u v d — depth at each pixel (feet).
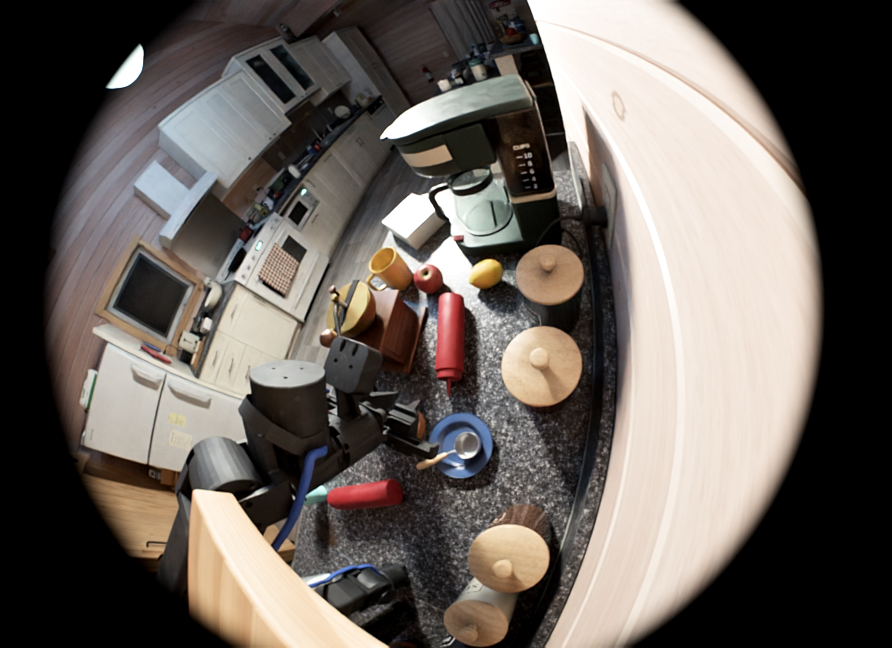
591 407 1.137
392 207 8.868
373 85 9.999
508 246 1.786
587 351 1.298
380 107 10.719
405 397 1.715
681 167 0.259
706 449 0.185
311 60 7.241
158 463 2.892
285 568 0.174
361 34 8.391
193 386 4.220
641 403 0.542
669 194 0.338
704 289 0.253
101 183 2.440
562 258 1.126
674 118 0.222
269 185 7.431
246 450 0.537
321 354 6.919
